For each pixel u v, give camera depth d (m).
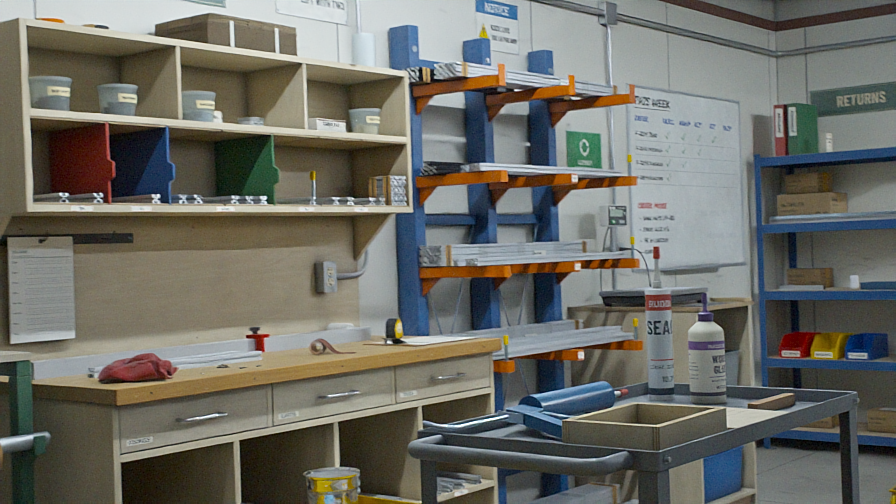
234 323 3.985
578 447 1.715
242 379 3.173
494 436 1.978
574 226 5.591
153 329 3.736
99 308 3.589
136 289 3.691
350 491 1.576
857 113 7.039
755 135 7.093
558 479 5.263
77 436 2.993
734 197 6.834
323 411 3.443
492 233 4.923
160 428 3.007
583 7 5.633
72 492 3.011
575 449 1.719
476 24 5.053
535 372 5.322
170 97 3.514
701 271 6.535
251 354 3.508
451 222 4.816
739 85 6.947
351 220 4.426
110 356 3.368
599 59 5.795
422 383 3.779
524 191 5.294
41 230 3.448
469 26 5.022
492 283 4.914
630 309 5.320
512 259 4.467
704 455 1.737
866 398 7.049
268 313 4.102
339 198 4.033
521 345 4.602
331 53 4.389
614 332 5.120
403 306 4.603
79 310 3.536
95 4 3.624
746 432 1.842
